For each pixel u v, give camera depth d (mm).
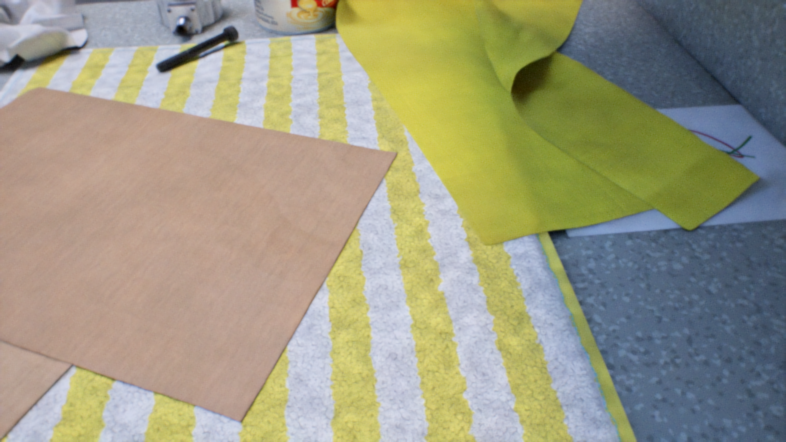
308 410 267
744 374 286
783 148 423
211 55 518
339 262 335
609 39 550
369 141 421
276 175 391
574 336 297
